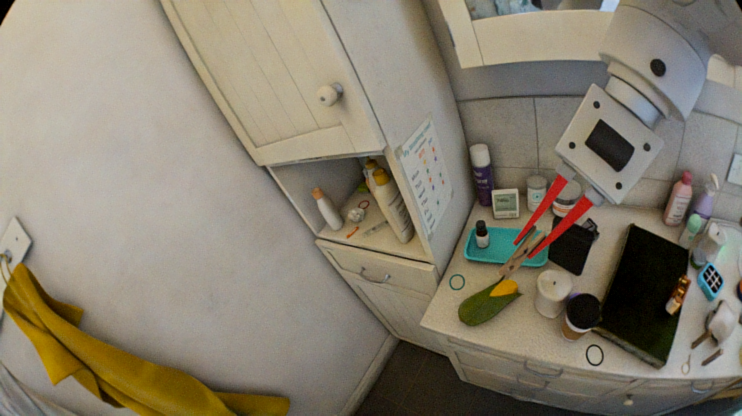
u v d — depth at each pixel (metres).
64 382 0.177
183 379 0.410
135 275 0.405
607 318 0.315
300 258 0.802
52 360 0.126
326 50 0.277
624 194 0.132
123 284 0.378
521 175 0.629
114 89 0.303
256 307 0.683
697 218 0.239
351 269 0.841
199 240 0.539
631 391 0.311
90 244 0.310
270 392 0.721
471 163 0.699
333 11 0.253
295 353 0.808
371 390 1.186
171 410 0.341
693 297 0.216
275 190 0.705
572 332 0.314
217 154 0.553
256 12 0.272
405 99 0.399
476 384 0.924
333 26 0.263
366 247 0.684
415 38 0.408
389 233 0.673
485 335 0.444
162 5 0.304
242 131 0.539
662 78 0.064
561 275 0.390
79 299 0.276
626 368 0.247
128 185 0.381
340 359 1.001
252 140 0.558
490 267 0.555
